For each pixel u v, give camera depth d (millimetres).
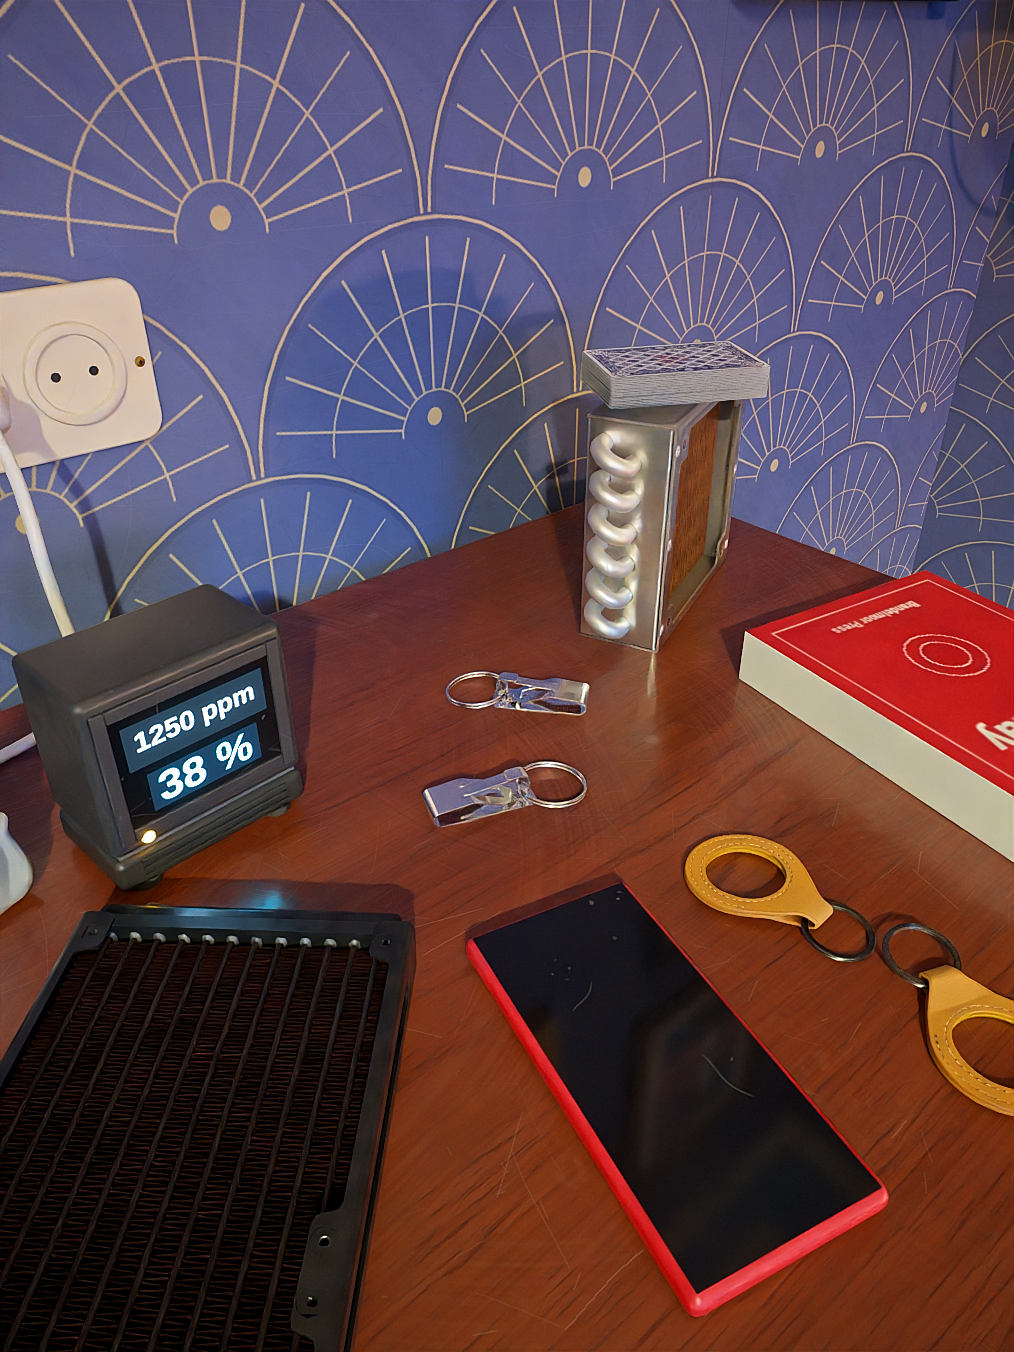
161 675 382
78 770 384
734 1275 277
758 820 451
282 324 574
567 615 613
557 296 699
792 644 523
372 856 433
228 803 434
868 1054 348
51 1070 323
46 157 465
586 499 547
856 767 484
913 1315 277
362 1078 319
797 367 920
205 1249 276
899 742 463
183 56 486
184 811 412
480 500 729
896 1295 282
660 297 766
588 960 371
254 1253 273
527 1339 273
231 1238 277
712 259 787
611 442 523
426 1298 281
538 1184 309
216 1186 288
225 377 564
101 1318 259
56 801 425
